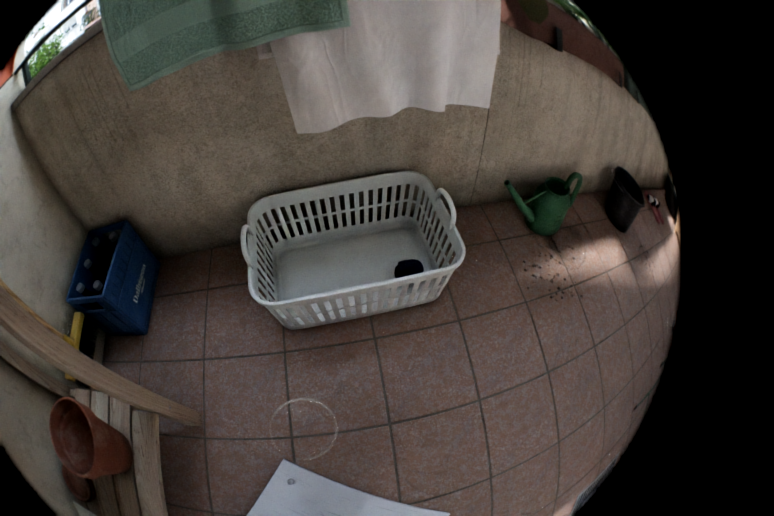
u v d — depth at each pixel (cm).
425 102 43.5
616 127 69.3
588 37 27.4
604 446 42.3
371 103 43.6
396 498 59.6
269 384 83.8
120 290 87.0
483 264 94.9
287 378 84.5
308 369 85.0
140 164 80.8
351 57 36.9
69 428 46.7
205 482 67.2
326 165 90.8
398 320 89.4
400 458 66.5
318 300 75.8
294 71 37.7
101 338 96.6
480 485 55.9
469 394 72.8
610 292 76.3
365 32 33.3
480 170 95.3
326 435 73.4
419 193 95.7
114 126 68.3
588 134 77.4
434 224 90.1
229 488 66.1
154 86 62.4
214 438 75.8
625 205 77.9
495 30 31.5
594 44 28.2
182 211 98.5
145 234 104.4
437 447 66.2
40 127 57.9
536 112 74.2
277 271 104.3
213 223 104.8
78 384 73.2
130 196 89.5
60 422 45.1
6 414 32.3
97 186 83.2
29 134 57.5
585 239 91.8
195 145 79.5
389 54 37.2
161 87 63.1
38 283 67.4
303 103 42.3
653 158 72.6
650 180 90.6
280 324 94.2
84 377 39.8
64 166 73.1
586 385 61.8
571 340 72.6
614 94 54.7
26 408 44.7
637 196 76.3
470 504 52.9
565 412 59.9
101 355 93.9
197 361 90.3
